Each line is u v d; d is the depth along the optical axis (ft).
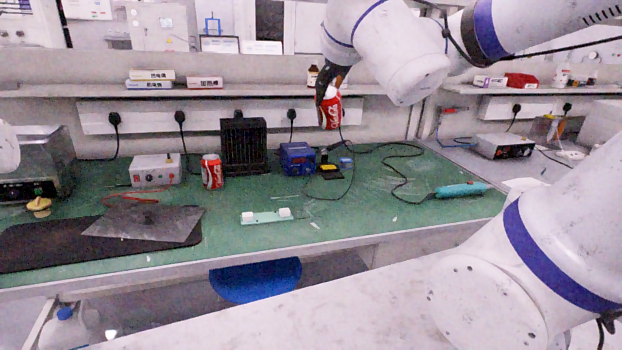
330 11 1.814
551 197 1.224
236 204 3.307
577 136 6.247
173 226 2.866
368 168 4.315
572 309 1.179
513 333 1.287
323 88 2.280
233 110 4.226
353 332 2.044
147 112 3.938
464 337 1.472
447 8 4.672
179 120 4.010
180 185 3.606
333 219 3.155
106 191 3.399
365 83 4.800
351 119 4.795
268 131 4.687
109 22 20.009
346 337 2.008
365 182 3.929
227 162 3.869
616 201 1.012
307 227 3.009
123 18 20.126
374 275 2.518
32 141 2.892
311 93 4.096
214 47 11.120
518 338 1.276
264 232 2.903
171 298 5.499
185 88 3.840
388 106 5.086
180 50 14.790
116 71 3.808
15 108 3.678
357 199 3.539
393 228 3.072
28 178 2.990
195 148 4.484
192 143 4.441
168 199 3.323
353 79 4.717
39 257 2.439
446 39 1.701
